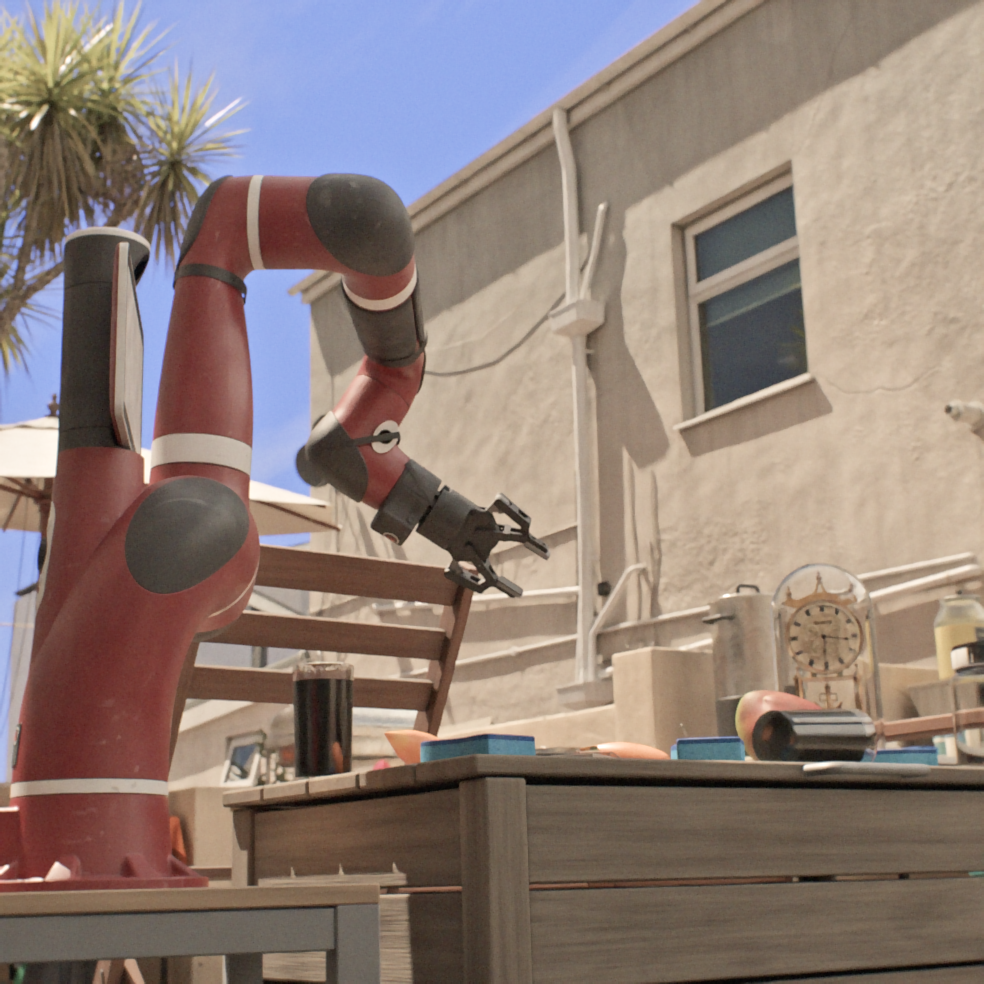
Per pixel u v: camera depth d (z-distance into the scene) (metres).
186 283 1.694
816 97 9.603
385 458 2.061
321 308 14.856
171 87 9.575
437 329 13.042
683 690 4.692
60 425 1.468
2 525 8.574
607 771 1.468
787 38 9.884
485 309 12.460
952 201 8.621
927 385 8.622
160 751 1.396
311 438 2.068
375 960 1.221
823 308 9.353
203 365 1.666
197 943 1.182
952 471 8.414
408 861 1.493
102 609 1.374
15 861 1.338
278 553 2.069
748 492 9.718
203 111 9.494
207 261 1.695
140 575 1.382
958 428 8.414
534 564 11.519
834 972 2.207
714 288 10.384
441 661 2.262
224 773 15.392
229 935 1.191
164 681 1.396
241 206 1.709
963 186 8.569
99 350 1.468
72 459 1.445
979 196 8.471
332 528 7.870
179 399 1.659
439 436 12.830
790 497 9.410
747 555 9.660
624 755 1.868
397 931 1.495
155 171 9.338
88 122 9.791
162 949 1.173
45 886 1.287
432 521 2.072
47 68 9.252
